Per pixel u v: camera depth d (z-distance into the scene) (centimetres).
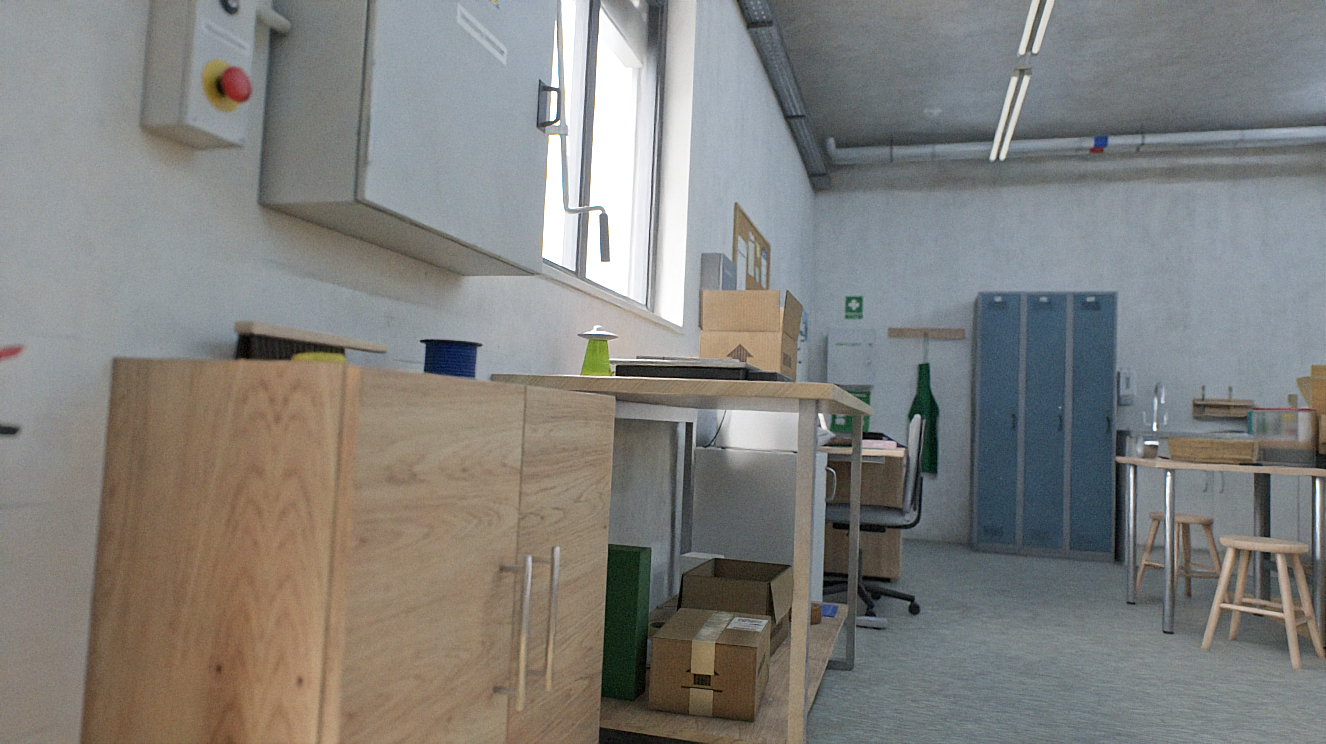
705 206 344.8
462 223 131.2
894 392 665.1
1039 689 275.9
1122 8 436.4
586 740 145.3
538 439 123.7
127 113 94.0
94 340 90.9
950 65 512.9
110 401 92.5
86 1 89.1
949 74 525.7
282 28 112.0
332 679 82.5
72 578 89.2
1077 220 637.2
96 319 91.1
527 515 120.9
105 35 91.2
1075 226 637.2
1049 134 621.5
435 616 98.2
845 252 683.6
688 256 321.6
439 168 124.6
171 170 99.7
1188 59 490.7
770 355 219.3
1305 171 598.1
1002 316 599.7
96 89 90.4
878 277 674.9
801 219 619.0
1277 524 537.7
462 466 103.2
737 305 221.8
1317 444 384.4
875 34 477.2
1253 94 535.2
